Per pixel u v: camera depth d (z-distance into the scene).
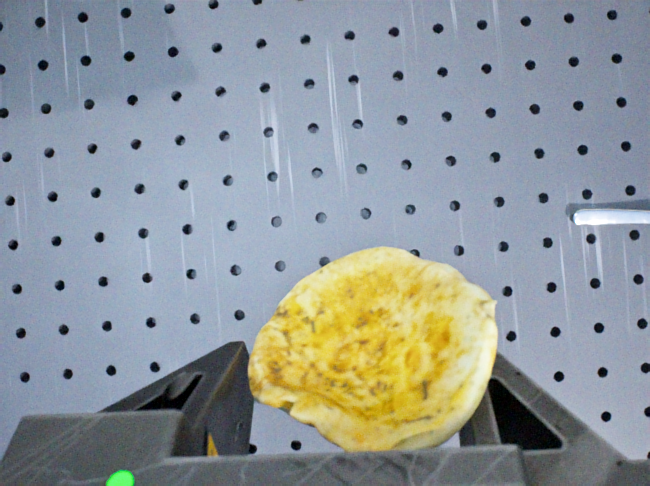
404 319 0.134
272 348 0.139
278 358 0.137
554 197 0.306
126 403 0.113
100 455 0.091
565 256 0.306
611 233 0.306
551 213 0.306
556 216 0.306
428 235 0.306
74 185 0.308
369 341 0.137
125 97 0.308
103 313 0.307
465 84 0.307
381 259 0.148
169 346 0.307
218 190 0.307
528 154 0.306
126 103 0.308
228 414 0.122
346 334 0.142
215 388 0.116
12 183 0.308
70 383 0.307
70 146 0.308
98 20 0.309
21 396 0.307
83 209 0.308
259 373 0.132
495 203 0.318
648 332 0.305
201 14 0.309
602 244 0.306
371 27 0.308
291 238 0.307
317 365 0.137
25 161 0.309
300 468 0.084
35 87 0.309
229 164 0.308
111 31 0.309
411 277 0.140
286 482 0.083
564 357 0.305
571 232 0.306
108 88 0.309
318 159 0.307
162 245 0.307
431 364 0.119
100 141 0.308
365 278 0.148
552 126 0.306
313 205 0.307
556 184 0.306
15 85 0.309
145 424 0.094
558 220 0.306
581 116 0.306
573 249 0.306
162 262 0.307
